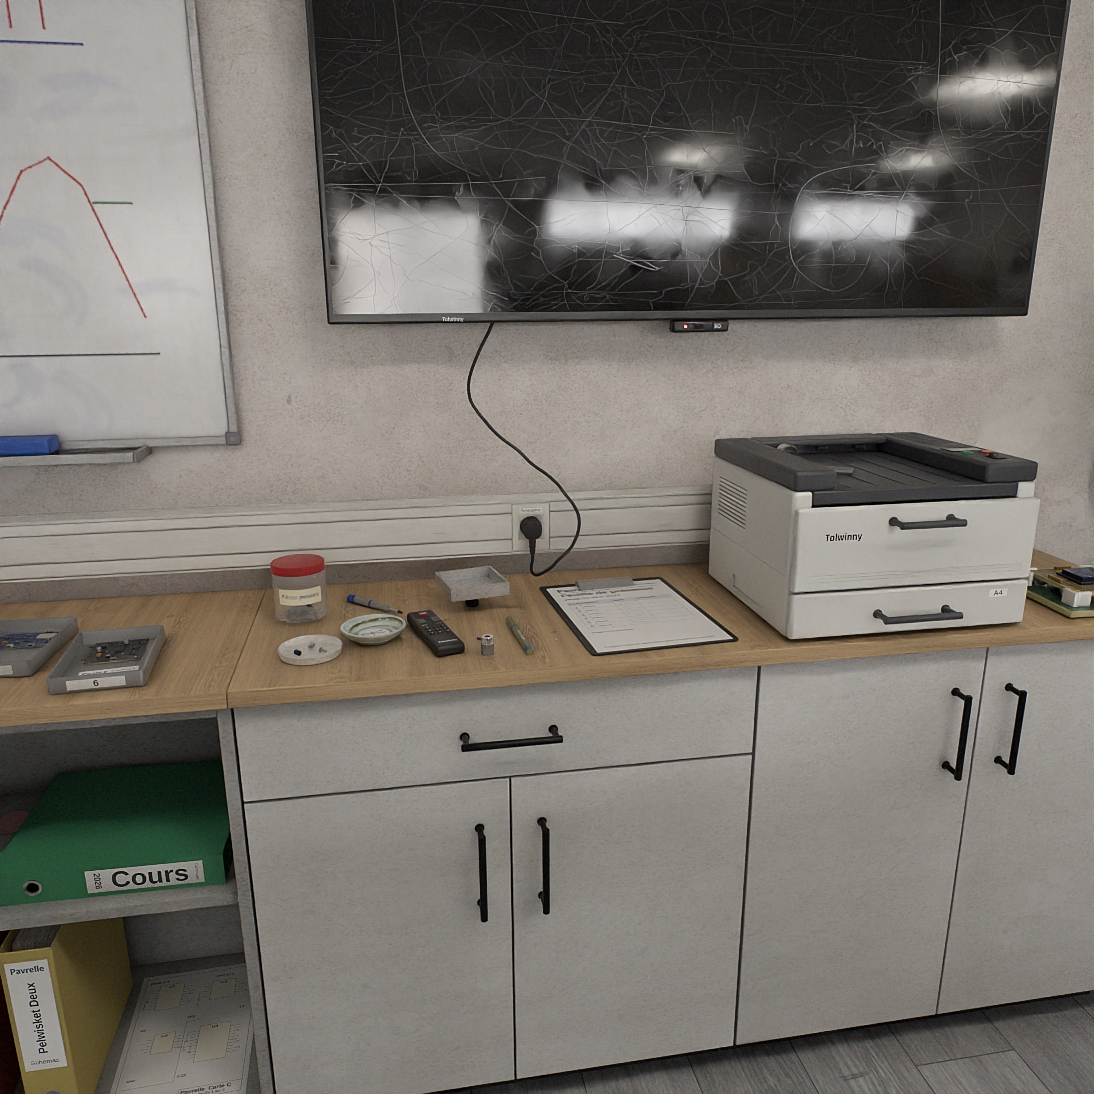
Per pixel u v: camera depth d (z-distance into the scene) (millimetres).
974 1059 1541
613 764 1299
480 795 1275
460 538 1550
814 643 1292
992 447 1740
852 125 1440
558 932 1362
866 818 1406
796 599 1266
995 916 1509
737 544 1453
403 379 1510
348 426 1515
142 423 1444
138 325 1404
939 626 1320
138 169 1346
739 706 1310
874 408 1675
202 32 1324
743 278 1476
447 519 1537
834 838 1406
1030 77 1469
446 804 1269
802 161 1441
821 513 1237
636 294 1452
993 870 1481
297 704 1190
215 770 1499
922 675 1352
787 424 1653
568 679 1228
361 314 1386
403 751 1235
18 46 1278
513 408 1556
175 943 1657
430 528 1536
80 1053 1339
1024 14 1440
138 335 1408
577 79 1349
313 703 1193
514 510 1554
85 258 1366
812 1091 1481
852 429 1678
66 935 1310
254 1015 1306
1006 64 1456
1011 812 1454
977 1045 1570
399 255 1372
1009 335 1683
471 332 1508
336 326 1468
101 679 1148
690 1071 1521
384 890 1289
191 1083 1402
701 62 1374
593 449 1601
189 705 1144
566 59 1339
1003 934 1524
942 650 1322
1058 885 1515
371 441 1528
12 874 1231
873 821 1410
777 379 1626
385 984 1333
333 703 1198
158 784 1457
